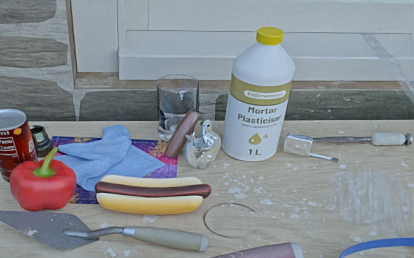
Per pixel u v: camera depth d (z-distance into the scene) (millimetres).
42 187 735
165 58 992
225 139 902
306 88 1037
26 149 790
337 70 1044
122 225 773
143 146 918
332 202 837
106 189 769
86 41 987
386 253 759
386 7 1076
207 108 1043
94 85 998
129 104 1015
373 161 926
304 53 1028
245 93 813
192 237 728
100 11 948
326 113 1073
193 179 790
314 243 767
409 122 1029
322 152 937
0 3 856
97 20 960
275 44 778
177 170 876
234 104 841
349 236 781
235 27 1077
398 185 879
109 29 974
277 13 1064
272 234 776
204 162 877
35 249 728
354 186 870
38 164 779
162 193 776
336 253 754
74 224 753
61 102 999
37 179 738
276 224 792
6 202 796
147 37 1042
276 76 788
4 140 762
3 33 896
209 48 1021
